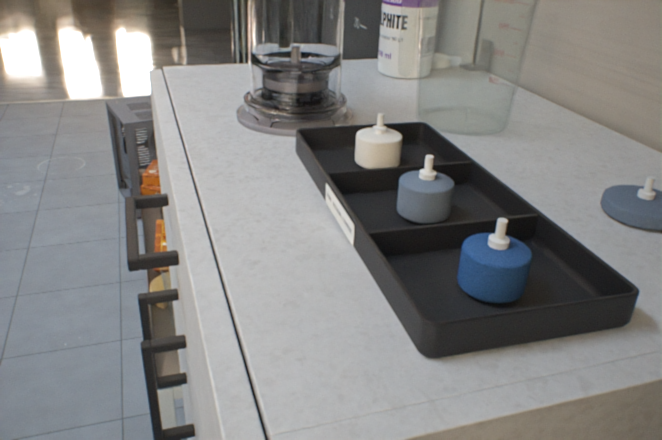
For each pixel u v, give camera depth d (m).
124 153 2.337
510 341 0.315
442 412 0.276
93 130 3.158
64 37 5.213
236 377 0.296
